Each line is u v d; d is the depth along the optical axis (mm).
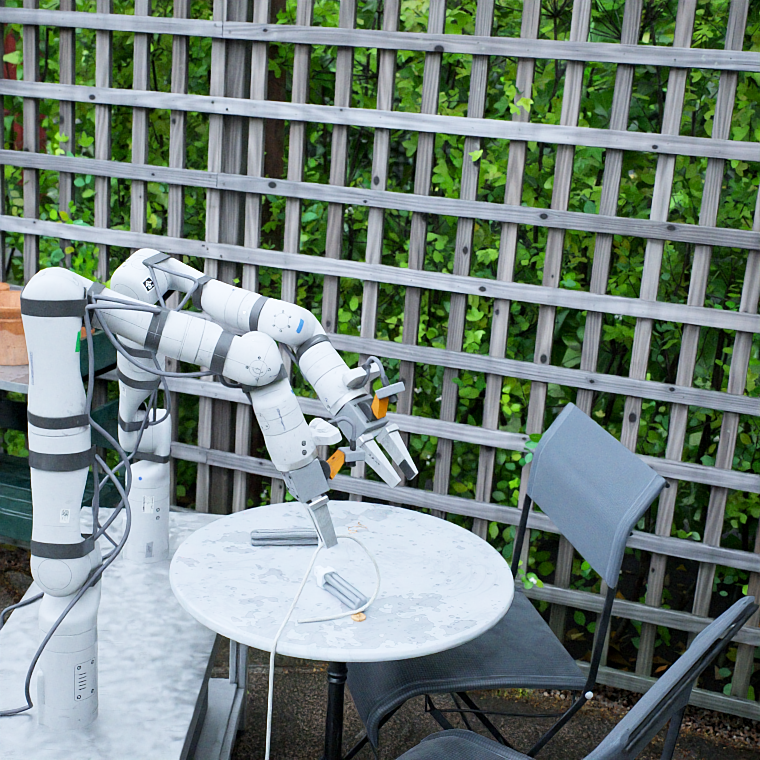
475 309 3106
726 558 2947
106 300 1735
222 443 3434
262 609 1996
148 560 2505
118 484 1820
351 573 2149
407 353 3125
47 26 3474
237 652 2843
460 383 3114
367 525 2362
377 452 1967
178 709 1981
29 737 1879
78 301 1697
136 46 3229
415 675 2279
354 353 3372
